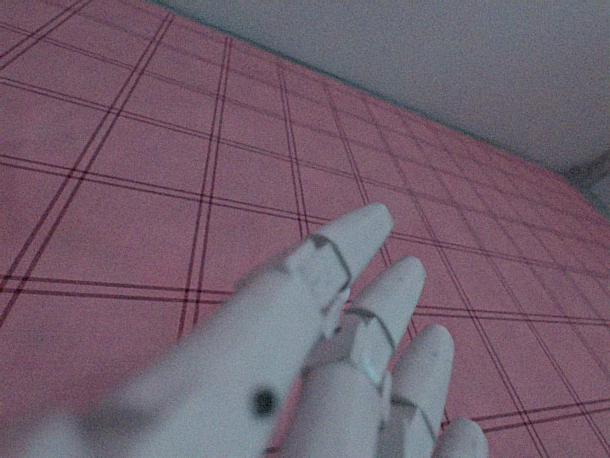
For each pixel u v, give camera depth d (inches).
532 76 22.40
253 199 9.18
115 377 4.99
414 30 18.80
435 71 21.12
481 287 11.33
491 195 18.27
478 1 17.97
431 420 2.34
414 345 2.95
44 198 6.45
